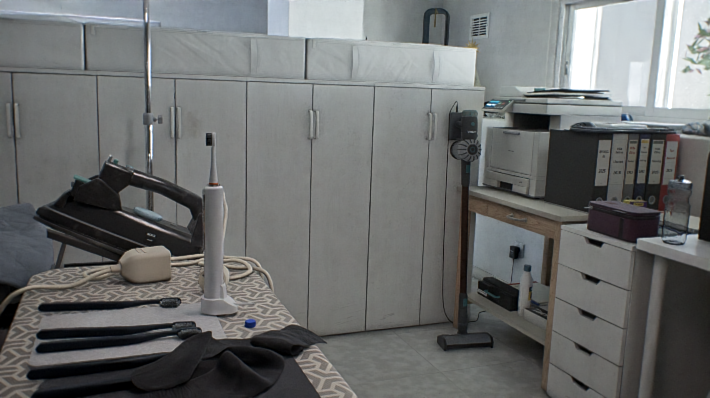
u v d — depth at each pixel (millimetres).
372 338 3065
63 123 2493
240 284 1032
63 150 2509
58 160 2508
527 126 3123
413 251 3160
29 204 1495
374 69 2952
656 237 2103
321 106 2863
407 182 3084
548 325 2543
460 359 2854
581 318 2329
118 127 2568
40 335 772
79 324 828
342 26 4383
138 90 2572
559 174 2647
